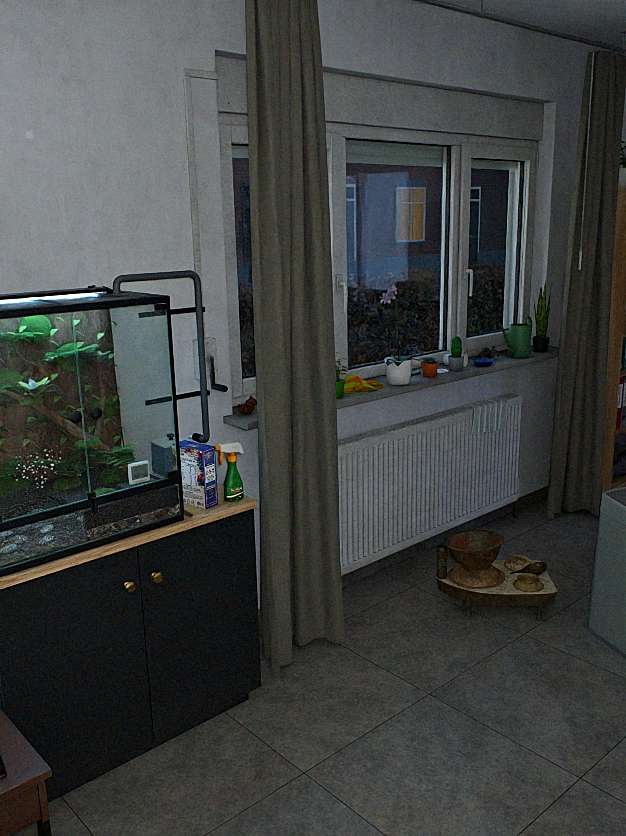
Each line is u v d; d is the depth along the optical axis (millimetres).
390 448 3565
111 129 2521
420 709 2744
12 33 2269
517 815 2251
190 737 2619
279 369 2736
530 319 4206
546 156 4239
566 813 2254
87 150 2480
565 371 4245
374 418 3617
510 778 2399
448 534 4161
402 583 3692
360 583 3700
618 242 4335
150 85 2584
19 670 2133
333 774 2431
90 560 2214
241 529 2579
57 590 2167
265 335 2718
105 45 2459
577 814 2250
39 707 2194
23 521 2073
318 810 2285
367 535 3560
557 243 4388
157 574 2349
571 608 3426
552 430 4711
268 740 2596
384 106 3406
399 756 2507
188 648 2517
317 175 2706
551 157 4217
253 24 2496
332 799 2327
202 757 2520
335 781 2401
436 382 3624
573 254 4111
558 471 4383
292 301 2790
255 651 2721
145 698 2437
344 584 3667
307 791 2361
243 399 3199
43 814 1680
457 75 3584
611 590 3097
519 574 3373
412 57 3371
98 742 2348
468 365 3953
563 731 2612
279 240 2643
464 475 3998
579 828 2198
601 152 3971
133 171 2598
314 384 2923
